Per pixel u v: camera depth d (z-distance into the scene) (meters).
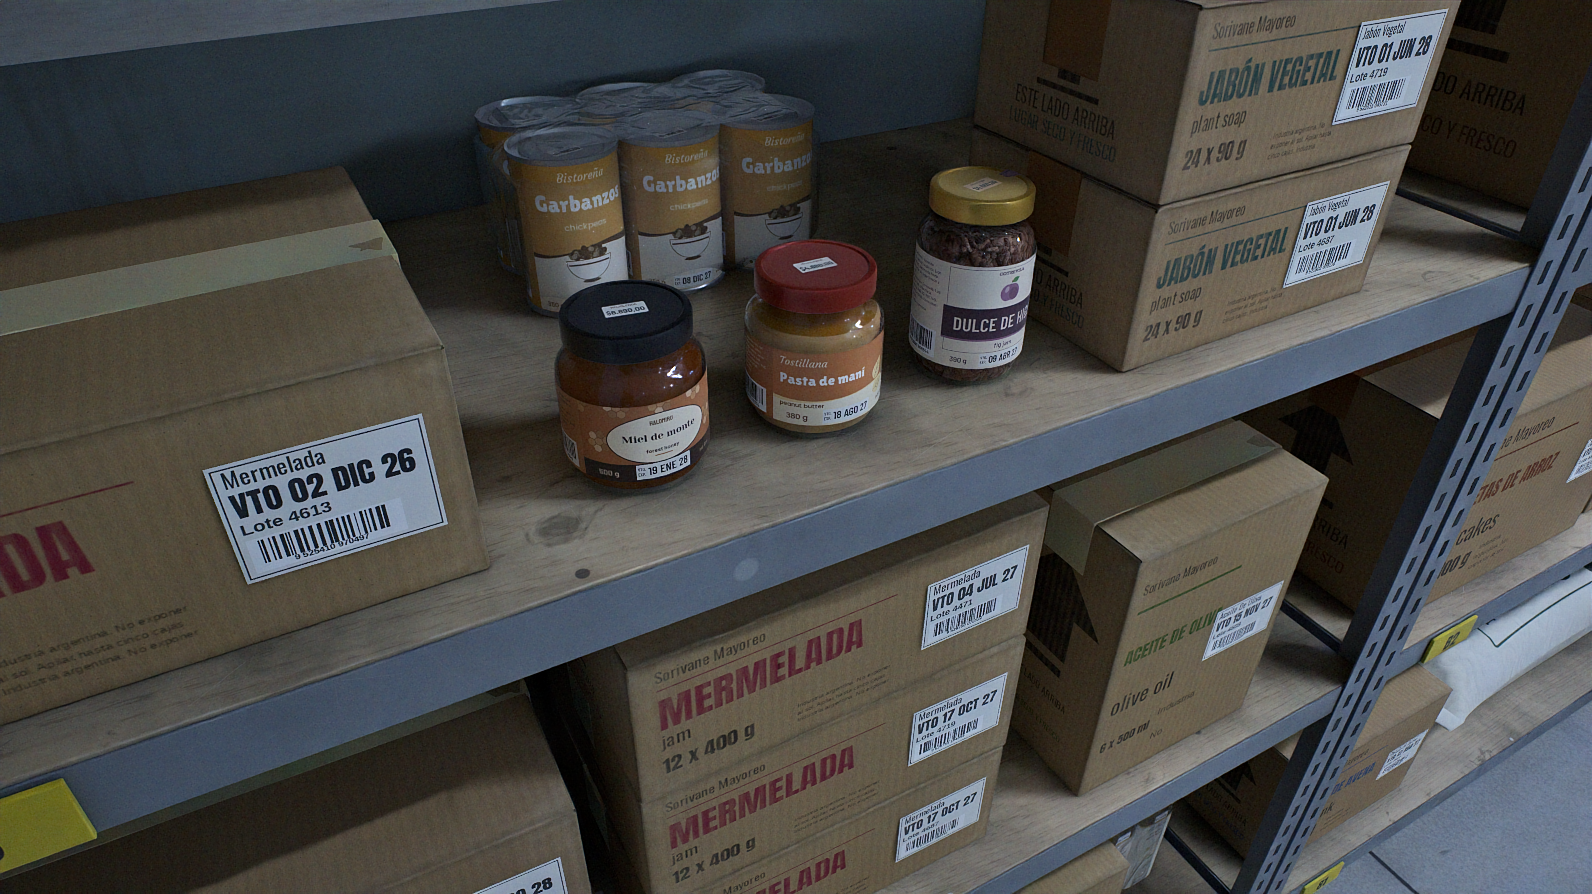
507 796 0.619
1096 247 0.633
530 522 0.524
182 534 0.410
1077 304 0.662
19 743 0.408
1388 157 0.674
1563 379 1.061
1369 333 0.716
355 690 0.449
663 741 0.624
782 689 0.657
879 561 0.651
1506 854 1.534
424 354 0.423
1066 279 0.664
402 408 0.430
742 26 0.908
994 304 0.597
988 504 0.602
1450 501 0.939
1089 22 0.586
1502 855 1.533
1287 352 0.676
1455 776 1.532
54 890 0.563
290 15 0.738
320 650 0.451
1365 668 1.056
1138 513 0.828
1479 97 0.883
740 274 0.760
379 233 0.511
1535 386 1.049
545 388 0.629
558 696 0.855
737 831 0.719
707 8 0.884
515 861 0.610
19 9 0.660
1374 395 1.052
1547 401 1.026
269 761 0.446
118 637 0.419
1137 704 0.905
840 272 0.555
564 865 0.634
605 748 0.709
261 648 0.452
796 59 0.949
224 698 0.428
